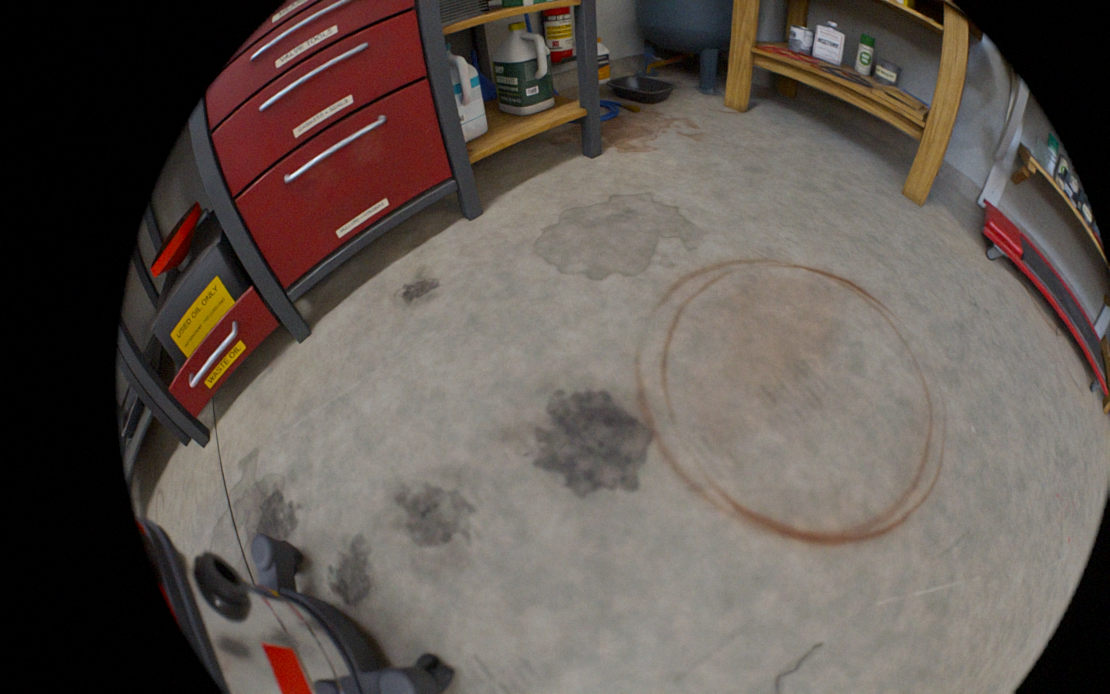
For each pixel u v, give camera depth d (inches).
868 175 43.51
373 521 21.35
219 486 21.37
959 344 28.07
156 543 4.72
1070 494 18.18
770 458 23.45
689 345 27.99
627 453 23.88
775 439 24.10
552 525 21.62
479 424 24.99
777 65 43.02
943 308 30.39
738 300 30.25
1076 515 16.56
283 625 10.49
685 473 23.14
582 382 26.54
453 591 19.42
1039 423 23.09
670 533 21.30
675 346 27.96
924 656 15.35
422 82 23.55
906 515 20.76
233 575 9.03
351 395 26.24
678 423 24.86
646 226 35.19
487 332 28.95
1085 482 18.01
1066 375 25.90
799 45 43.19
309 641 11.52
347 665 12.90
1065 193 20.14
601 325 29.04
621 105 51.46
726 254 33.12
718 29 46.21
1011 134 24.66
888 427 24.17
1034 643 11.27
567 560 20.57
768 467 23.15
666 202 37.33
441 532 21.24
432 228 36.49
